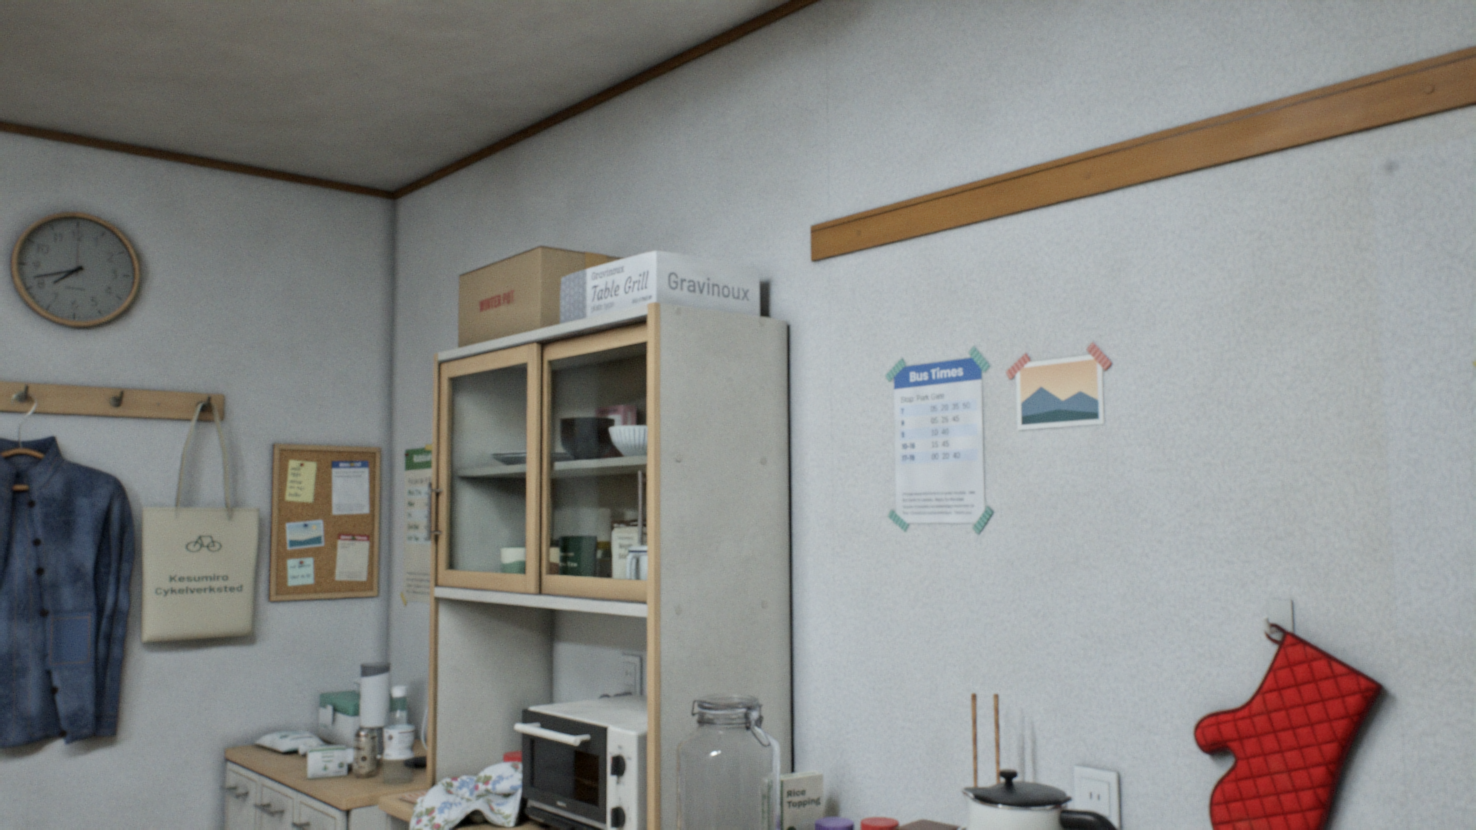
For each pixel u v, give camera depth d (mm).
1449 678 1357
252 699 3195
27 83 2656
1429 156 1402
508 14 2310
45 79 2633
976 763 1729
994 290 1869
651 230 2567
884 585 2011
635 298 2114
